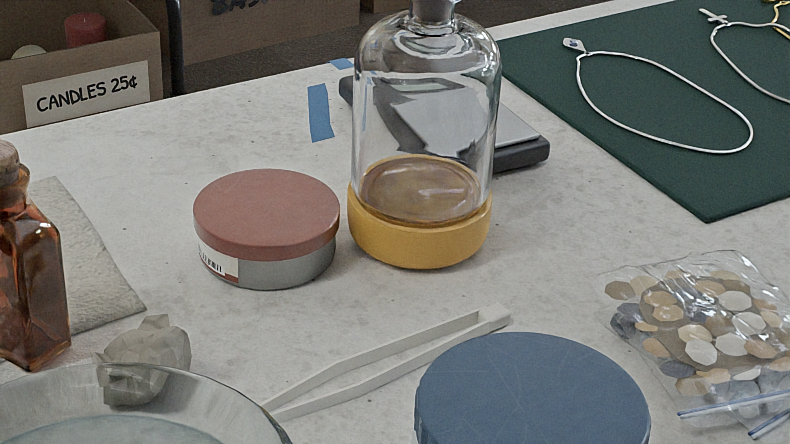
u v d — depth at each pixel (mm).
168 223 705
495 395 481
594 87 851
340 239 699
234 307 646
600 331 642
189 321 635
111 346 582
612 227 720
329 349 622
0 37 2396
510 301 660
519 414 473
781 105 841
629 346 633
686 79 861
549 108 828
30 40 2432
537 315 651
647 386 609
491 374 491
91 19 2361
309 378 593
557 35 914
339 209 671
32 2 2396
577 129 808
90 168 749
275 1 2534
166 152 767
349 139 789
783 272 691
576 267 687
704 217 726
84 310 637
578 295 666
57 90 2171
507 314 638
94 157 759
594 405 478
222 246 646
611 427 469
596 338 637
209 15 2468
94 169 748
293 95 833
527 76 860
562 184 756
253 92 834
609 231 717
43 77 2151
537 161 767
